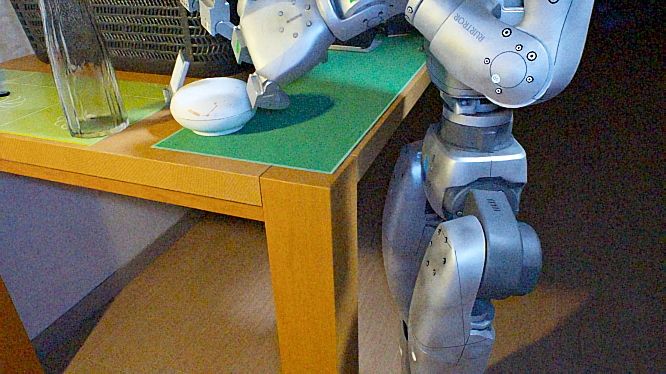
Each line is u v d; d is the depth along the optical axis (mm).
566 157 2314
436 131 659
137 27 907
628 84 3235
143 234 1647
